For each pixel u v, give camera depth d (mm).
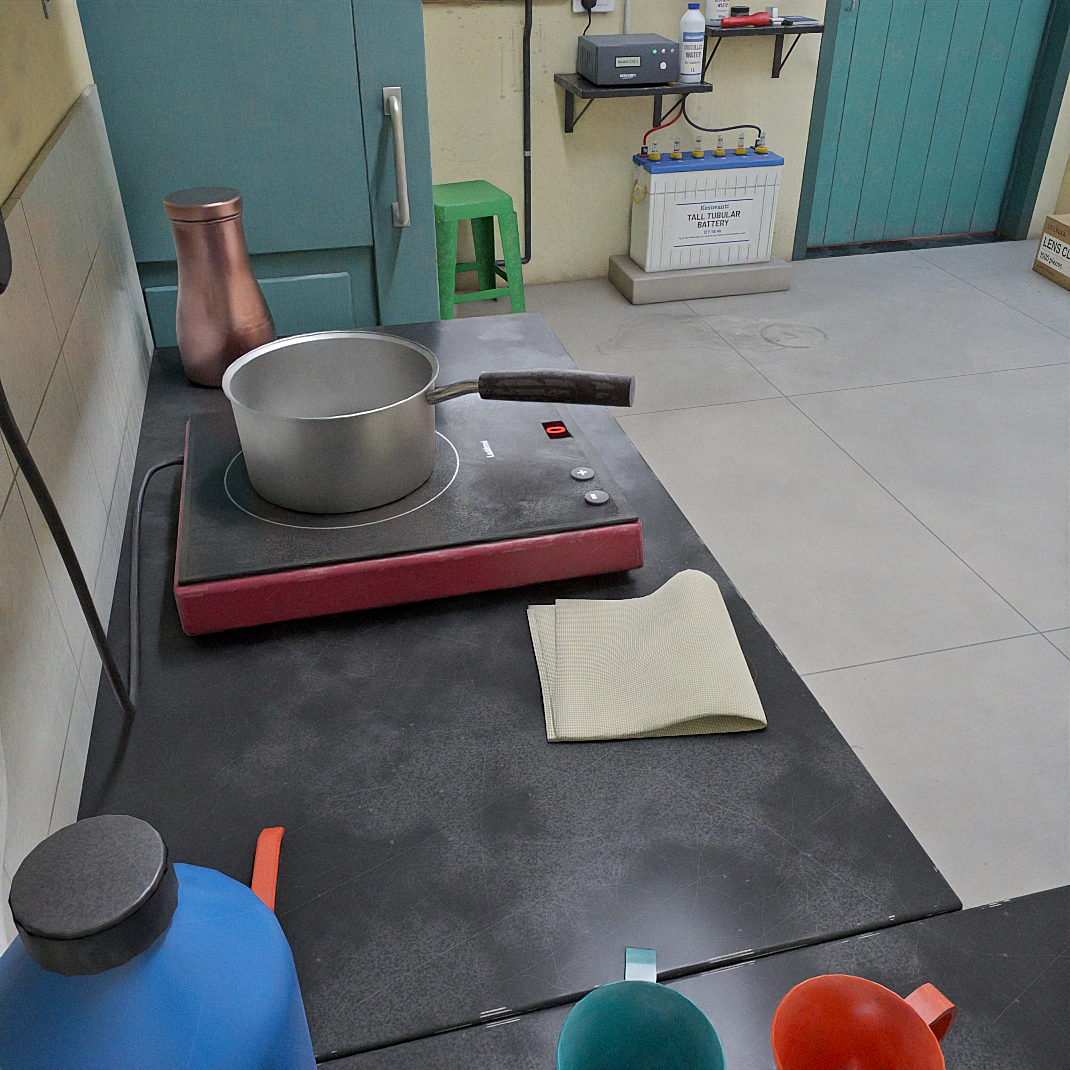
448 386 791
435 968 533
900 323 3619
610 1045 469
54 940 247
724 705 673
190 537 771
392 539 767
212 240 1069
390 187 1320
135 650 743
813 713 694
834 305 3775
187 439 918
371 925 555
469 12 3429
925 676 2021
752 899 568
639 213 3765
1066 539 2435
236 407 782
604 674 716
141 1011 256
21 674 552
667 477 2699
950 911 564
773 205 3767
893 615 2189
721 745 669
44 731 579
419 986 525
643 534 885
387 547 758
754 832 608
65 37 1003
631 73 3336
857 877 580
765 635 766
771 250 4169
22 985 260
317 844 602
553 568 792
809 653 2083
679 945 544
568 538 782
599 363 3337
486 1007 515
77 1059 251
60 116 924
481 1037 501
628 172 3852
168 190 1262
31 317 680
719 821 615
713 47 3685
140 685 723
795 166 4002
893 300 3816
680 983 525
